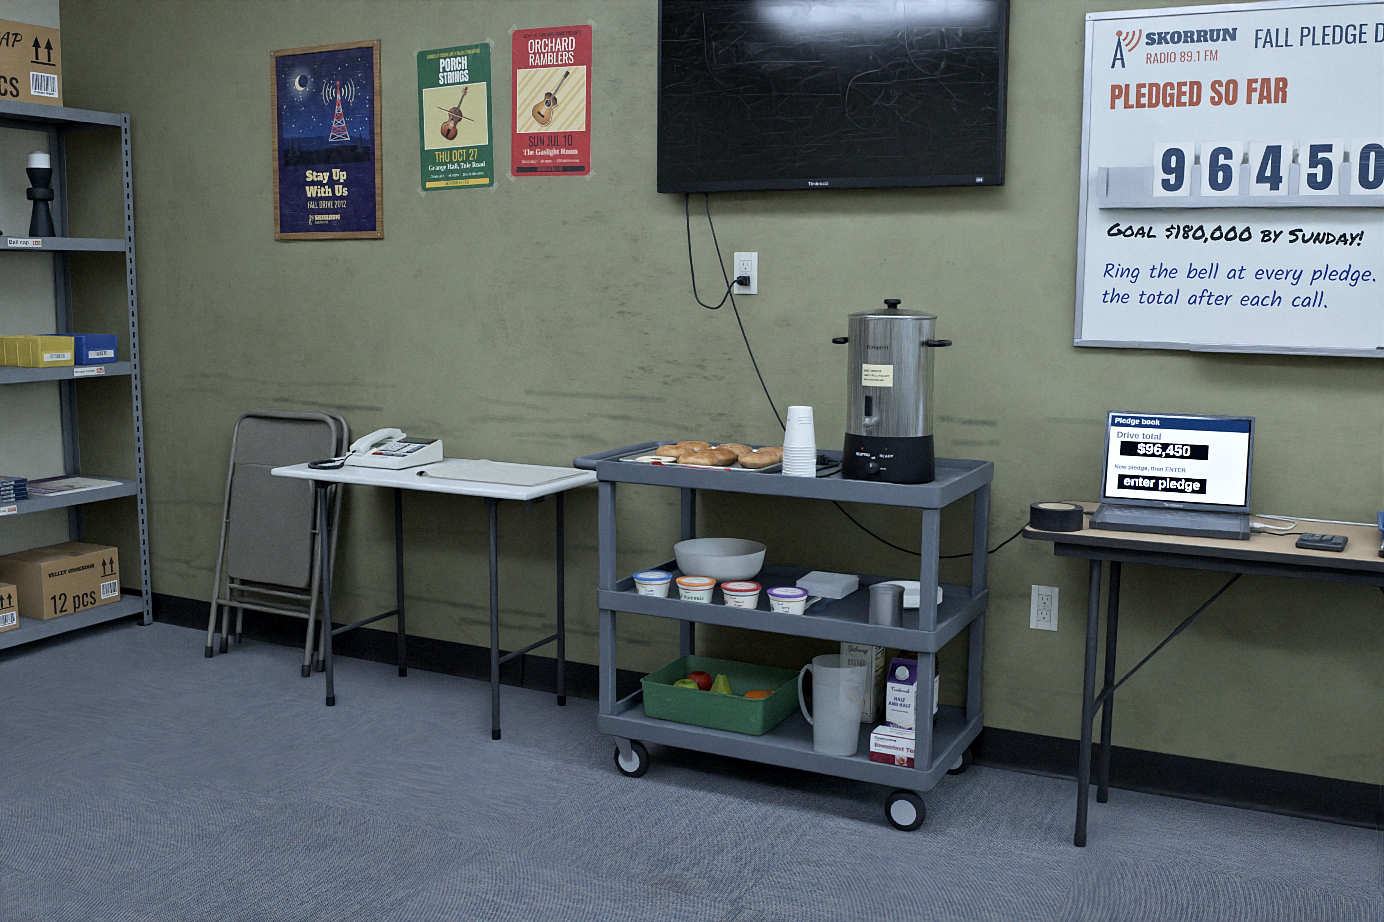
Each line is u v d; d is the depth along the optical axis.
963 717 3.441
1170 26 3.063
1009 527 3.396
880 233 3.458
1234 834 3.049
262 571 4.341
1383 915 2.641
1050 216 3.256
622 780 3.379
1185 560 2.771
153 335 4.719
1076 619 3.345
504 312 4.020
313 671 4.285
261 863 2.864
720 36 3.514
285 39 4.284
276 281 4.421
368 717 3.842
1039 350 3.308
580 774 3.417
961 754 3.400
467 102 3.991
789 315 3.601
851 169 3.395
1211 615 3.194
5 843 2.932
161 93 4.566
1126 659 3.299
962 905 2.703
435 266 4.116
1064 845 2.994
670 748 3.615
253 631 4.660
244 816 3.116
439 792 3.284
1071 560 3.333
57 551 4.669
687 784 3.356
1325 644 3.083
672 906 2.694
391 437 4.040
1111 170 3.137
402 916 2.635
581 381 3.925
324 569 3.881
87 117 4.437
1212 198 3.030
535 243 3.941
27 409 4.765
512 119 3.925
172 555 4.808
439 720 3.824
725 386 3.713
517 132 3.923
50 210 4.792
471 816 3.139
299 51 4.248
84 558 4.627
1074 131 3.206
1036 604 3.382
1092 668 2.926
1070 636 3.357
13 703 3.909
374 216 4.193
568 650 4.060
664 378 3.798
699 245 3.698
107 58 4.668
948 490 2.956
